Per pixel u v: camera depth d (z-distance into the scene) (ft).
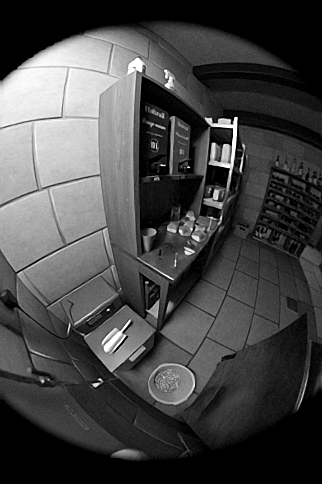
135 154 1.198
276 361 0.605
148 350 2.488
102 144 1.399
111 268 2.798
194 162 2.935
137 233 1.771
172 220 2.998
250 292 4.094
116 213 1.853
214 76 1.493
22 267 1.190
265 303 3.529
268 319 2.948
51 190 1.260
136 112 0.914
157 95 1.098
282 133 3.522
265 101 1.888
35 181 1.034
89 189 1.716
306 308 2.647
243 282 4.572
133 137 1.068
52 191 1.277
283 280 4.320
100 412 0.394
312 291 3.220
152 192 2.821
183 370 1.796
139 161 1.412
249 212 7.719
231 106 3.512
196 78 1.831
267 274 4.809
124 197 1.571
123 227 1.883
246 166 6.447
